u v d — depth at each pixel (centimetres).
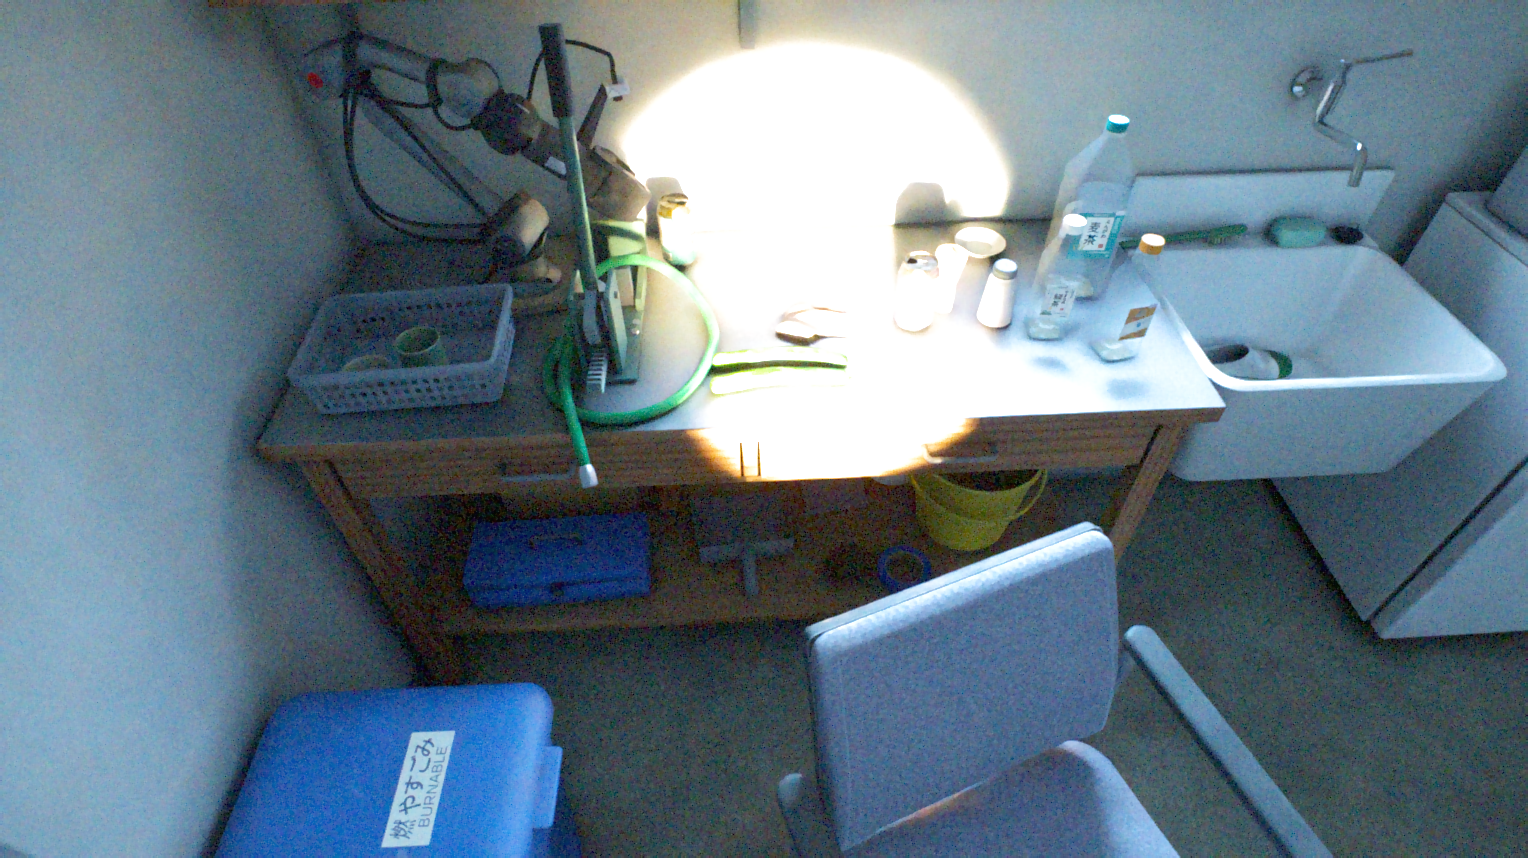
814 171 148.6
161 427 99.4
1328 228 160.5
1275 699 170.0
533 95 136.0
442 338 132.0
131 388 94.7
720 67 134.2
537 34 129.0
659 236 154.3
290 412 120.1
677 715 169.1
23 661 78.9
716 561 169.7
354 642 145.4
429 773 106.3
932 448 127.5
